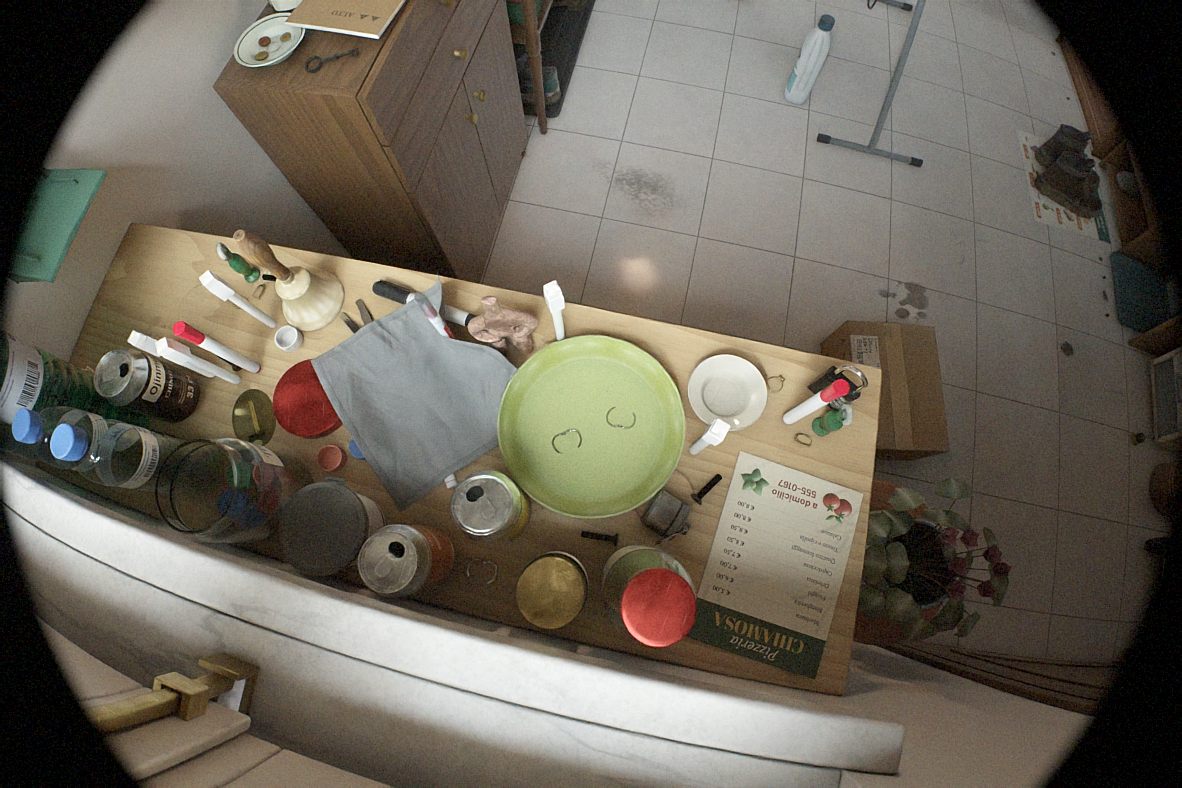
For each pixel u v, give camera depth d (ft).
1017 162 5.469
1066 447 4.603
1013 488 4.511
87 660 0.918
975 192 5.342
